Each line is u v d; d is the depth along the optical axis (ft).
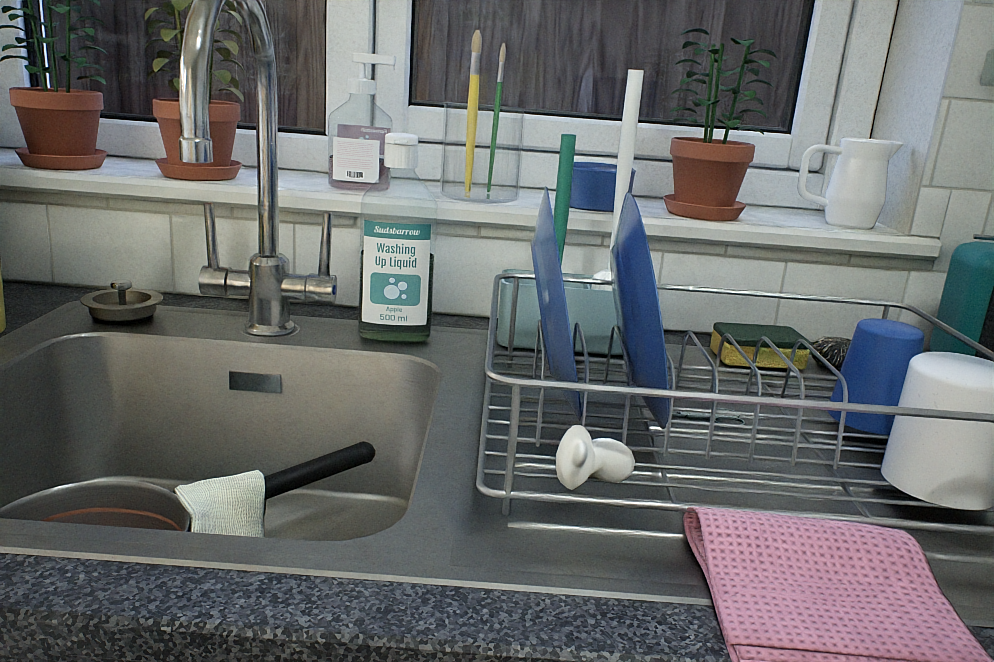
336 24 3.536
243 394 2.906
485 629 1.502
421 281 2.899
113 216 3.273
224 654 1.470
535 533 1.852
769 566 1.688
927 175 3.158
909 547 1.763
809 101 3.628
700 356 3.081
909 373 2.030
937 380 1.938
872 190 3.224
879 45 3.514
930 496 1.987
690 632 1.538
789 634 1.514
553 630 1.514
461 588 1.615
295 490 2.995
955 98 3.074
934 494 1.981
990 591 1.732
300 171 3.720
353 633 1.466
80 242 3.308
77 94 3.179
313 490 2.996
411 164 2.795
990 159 3.135
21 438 2.607
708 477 2.160
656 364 2.007
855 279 3.288
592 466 1.895
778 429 2.358
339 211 3.188
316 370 2.878
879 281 3.289
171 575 1.588
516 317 2.951
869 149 3.191
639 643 1.497
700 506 1.889
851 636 1.523
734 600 1.596
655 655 1.469
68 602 1.491
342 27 3.539
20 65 3.620
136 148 3.714
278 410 2.920
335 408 2.914
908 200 3.263
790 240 3.185
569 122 3.677
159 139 3.700
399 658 1.465
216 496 2.371
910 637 1.534
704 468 2.077
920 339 2.332
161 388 2.906
